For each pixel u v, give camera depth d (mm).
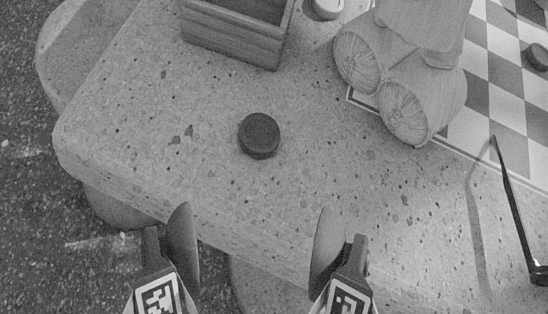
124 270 1015
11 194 1049
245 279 1000
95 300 968
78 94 349
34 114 1173
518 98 446
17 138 1127
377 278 318
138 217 1036
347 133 377
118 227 1064
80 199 1079
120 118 343
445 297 317
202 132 350
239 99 373
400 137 377
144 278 157
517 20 521
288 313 966
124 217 1026
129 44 382
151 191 327
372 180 357
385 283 317
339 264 187
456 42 328
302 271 326
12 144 1116
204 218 325
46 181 1084
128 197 344
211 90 373
